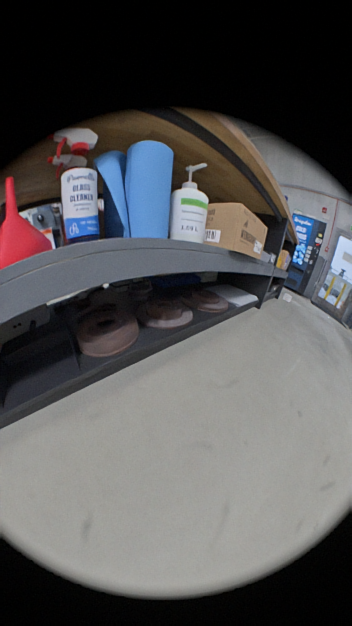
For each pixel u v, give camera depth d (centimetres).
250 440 29.1
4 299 11.7
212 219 32.0
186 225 29.5
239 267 44.0
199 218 28.1
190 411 36.2
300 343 65.2
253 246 37.8
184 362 49.7
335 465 15.2
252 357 53.2
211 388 41.8
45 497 14.9
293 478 18.5
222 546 10.3
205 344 57.8
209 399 39.0
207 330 65.8
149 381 43.1
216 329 67.1
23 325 45.6
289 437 27.6
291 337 69.1
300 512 10.5
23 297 13.9
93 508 16.5
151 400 38.3
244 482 21.3
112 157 10.2
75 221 15.6
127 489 21.0
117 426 32.0
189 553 10.0
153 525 15.3
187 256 28.5
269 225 55.6
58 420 30.4
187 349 54.9
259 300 91.5
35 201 28.6
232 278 102.6
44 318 51.8
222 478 22.9
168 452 28.0
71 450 25.4
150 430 31.9
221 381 43.9
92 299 71.8
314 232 113.9
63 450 24.9
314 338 73.2
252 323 76.0
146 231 23.8
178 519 16.5
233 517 15.4
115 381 42.3
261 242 39.2
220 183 34.4
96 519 14.7
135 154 10.5
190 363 49.4
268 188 24.4
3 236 7.8
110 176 13.0
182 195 23.4
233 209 25.2
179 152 17.1
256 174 18.9
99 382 41.5
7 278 10.6
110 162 10.9
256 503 16.7
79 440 27.7
